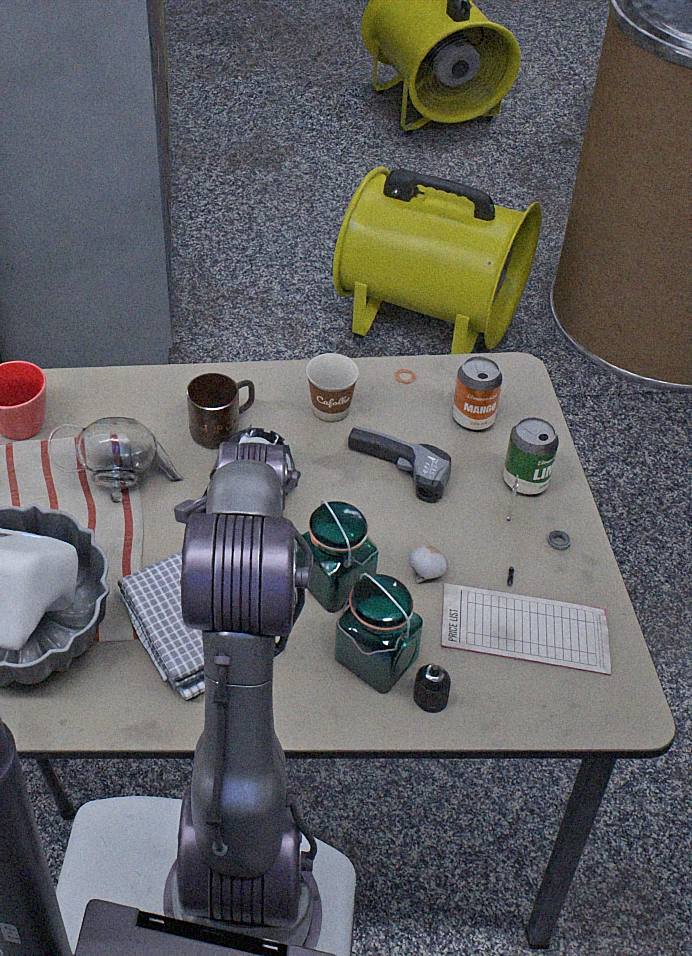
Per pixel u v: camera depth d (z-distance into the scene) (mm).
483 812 2102
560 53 4072
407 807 2122
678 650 2305
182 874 968
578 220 2838
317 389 1841
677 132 2448
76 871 1113
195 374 2002
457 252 2775
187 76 4208
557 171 3550
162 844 1124
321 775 2184
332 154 3739
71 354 3023
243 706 902
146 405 1957
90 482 1839
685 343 2737
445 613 1593
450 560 1662
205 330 3160
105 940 837
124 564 1710
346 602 1525
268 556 861
